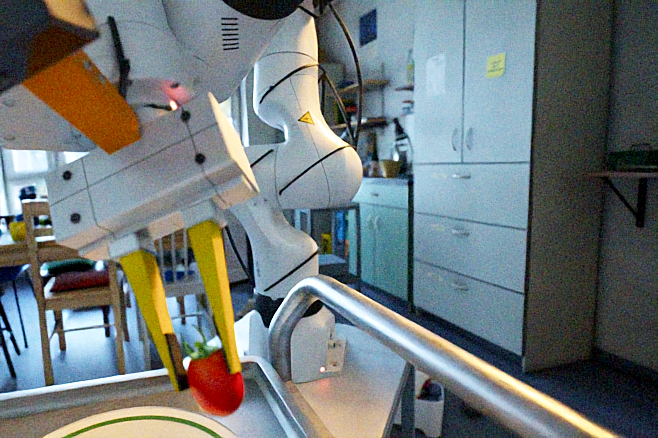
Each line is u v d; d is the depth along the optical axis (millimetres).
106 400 405
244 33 311
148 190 234
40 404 395
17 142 263
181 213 243
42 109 245
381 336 299
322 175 629
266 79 683
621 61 1851
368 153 3885
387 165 2913
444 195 2375
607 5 1836
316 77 700
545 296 1951
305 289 425
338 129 4271
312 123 653
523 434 189
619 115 1878
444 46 2278
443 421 1661
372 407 601
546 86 1811
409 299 2791
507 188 1965
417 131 2554
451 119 2274
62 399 400
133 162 242
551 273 1943
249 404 387
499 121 1978
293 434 337
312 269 685
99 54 248
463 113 2189
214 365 220
